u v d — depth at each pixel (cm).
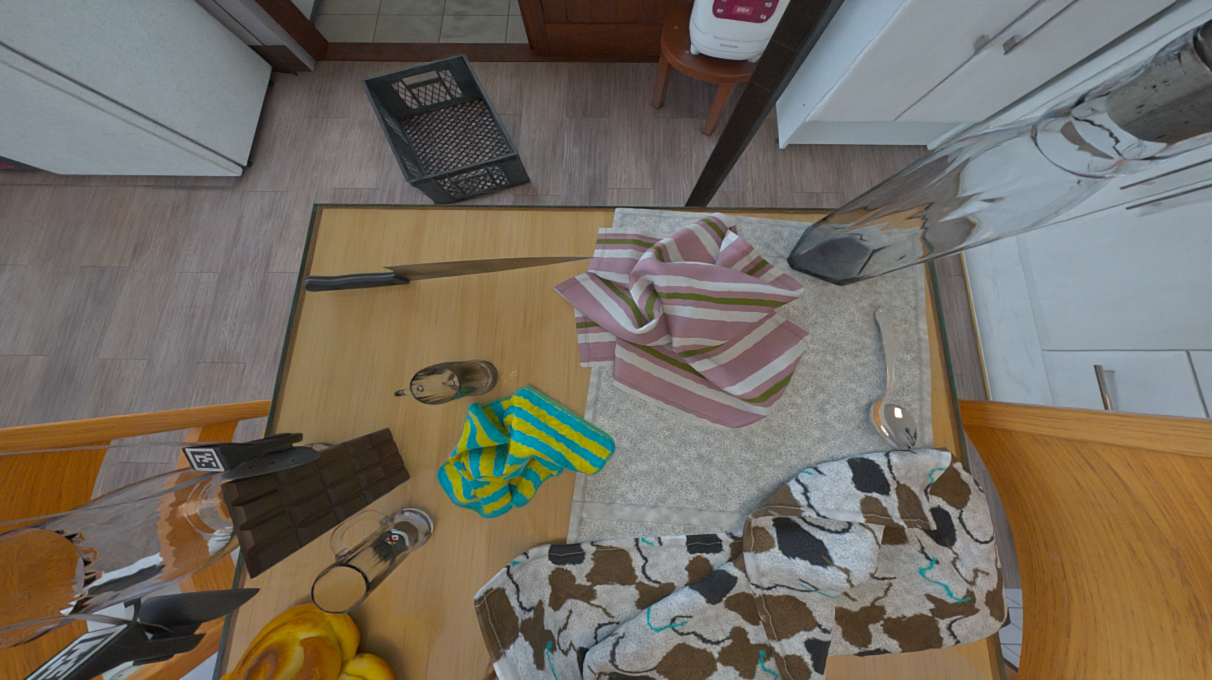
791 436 27.2
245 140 110.8
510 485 26.7
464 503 26.1
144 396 100.5
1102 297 73.4
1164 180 65.5
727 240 28.1
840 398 27.7
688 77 121.0
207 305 105.8
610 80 121.0
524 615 22.1
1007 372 93.7
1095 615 24.7
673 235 28.4
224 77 104.4
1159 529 21.8
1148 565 22.5
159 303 106.1
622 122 117.5
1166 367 64.7
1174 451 20.0
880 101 89.4
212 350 103.0
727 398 27.7
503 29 125.8
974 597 22.7
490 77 121.7
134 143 92.7
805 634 22.9
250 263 108.5
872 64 78.1
